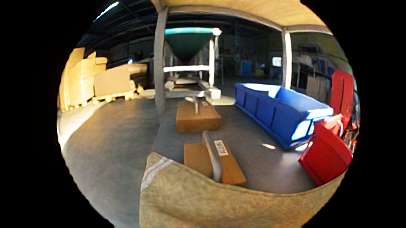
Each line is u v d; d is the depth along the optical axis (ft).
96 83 4.699
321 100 4.142
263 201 0.444
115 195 0.880
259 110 1.323
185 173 0.538
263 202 0.438
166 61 9.020
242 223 0.282
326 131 0.431
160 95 1.687
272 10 0.958
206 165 0.618
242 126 1.323
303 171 0.591
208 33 2.986
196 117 1.179
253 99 1.439
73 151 1.160
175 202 0.462
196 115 1.225
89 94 5.436
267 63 44.283
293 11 0.655
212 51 3.720
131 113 3.727
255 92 1.323
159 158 0.763
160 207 0.401
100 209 0.389
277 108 1.002
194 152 0.722
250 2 0.908
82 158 1.192
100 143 1.912
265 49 42.830
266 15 1.240
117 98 5.933
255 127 1.298
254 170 0.713
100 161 1.404
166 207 0.420
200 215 0.396
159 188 0.539
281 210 0.336
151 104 4.664
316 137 0.540
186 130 1.180
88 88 5.181
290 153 0.825
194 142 1.040
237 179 0.516
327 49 12.210
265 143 1.004
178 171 0.567
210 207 0.429
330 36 7.081
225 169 0.587
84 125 2.535
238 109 1.839
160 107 1.760
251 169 0.725
